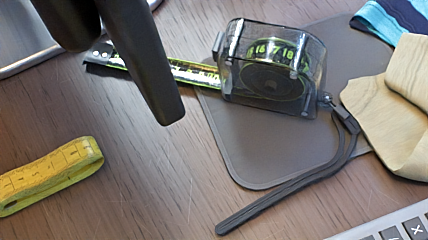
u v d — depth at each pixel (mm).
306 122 523
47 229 498
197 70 546
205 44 567
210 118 530
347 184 501
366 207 492
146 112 540
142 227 495
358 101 525
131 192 508
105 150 526
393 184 499
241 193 503
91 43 408
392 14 554
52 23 383
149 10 323
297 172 504
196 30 574
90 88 553
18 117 544
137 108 542
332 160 502
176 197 504
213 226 492
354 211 491
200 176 511
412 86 514
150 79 363
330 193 499
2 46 564
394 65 526
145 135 530
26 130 538
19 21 576
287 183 497
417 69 525
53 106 547
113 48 563
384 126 512
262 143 517
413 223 466
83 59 567
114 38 386
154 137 529
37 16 577
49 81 559
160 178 512
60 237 495
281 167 507
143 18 322
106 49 563
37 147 531
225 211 497
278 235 486
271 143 517
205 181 509
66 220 501
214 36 570
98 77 558
